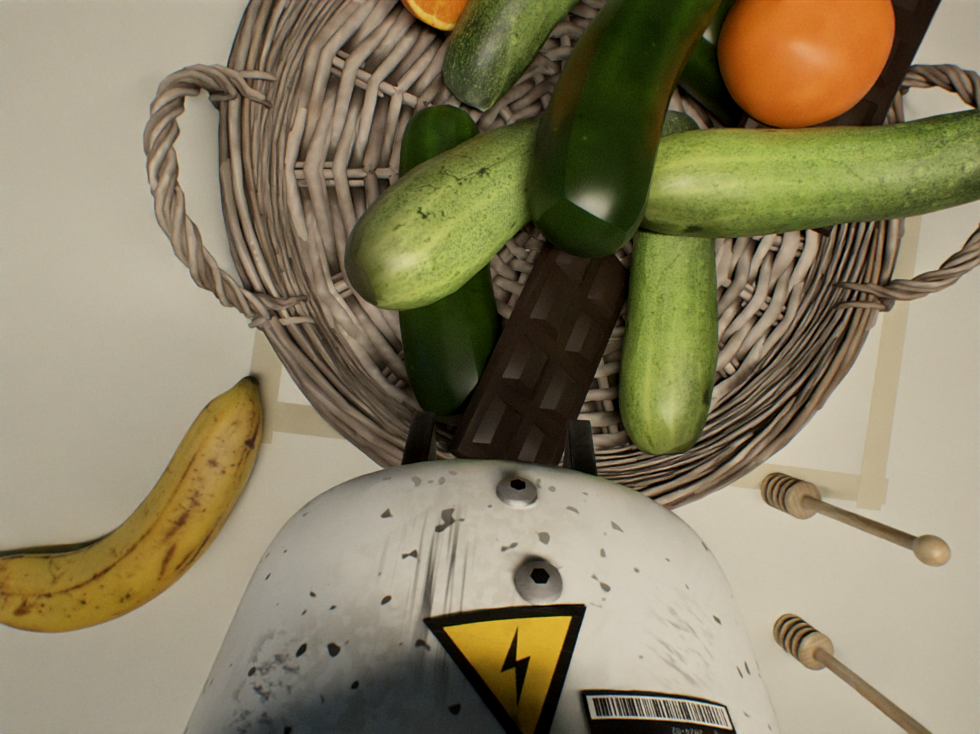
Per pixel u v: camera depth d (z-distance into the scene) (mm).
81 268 296
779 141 242
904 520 355
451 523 75
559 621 65
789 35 247
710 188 239
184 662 306
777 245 336
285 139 296
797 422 295
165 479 275
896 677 357
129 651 302
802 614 348
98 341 297
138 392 300
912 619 357
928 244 353
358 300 304
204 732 64
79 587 266
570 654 62
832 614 351
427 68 309
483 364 256
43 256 293
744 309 330
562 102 216
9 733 296
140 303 299
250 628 73
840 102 259
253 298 242
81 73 294
